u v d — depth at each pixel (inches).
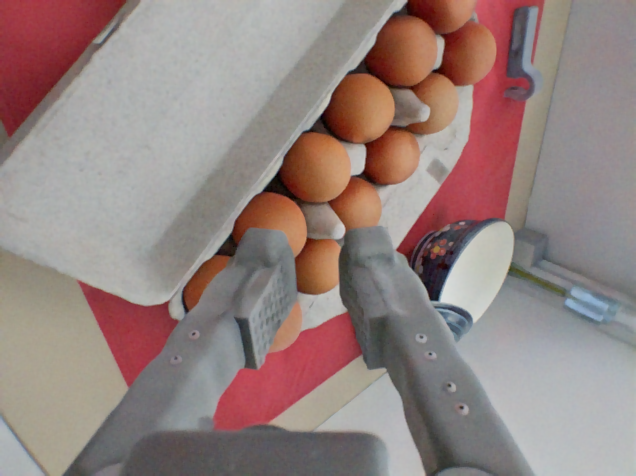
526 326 22.60
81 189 8.56
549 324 22.61
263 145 10.25
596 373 19.91
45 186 8.09
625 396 18.84
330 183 10.20
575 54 19.40
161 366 4.33
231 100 10.00
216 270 9.82
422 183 13.58
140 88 8.52
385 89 10.49
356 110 10.25
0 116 7.58
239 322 4.90
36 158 7.80
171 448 2.02
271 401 15.75
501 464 3.32
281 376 15.57
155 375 4.23
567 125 20.85
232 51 9.51
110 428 3.74
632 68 18.00
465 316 16.26
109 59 7.93
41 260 7.40
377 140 11.79
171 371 4.27
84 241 8.92
